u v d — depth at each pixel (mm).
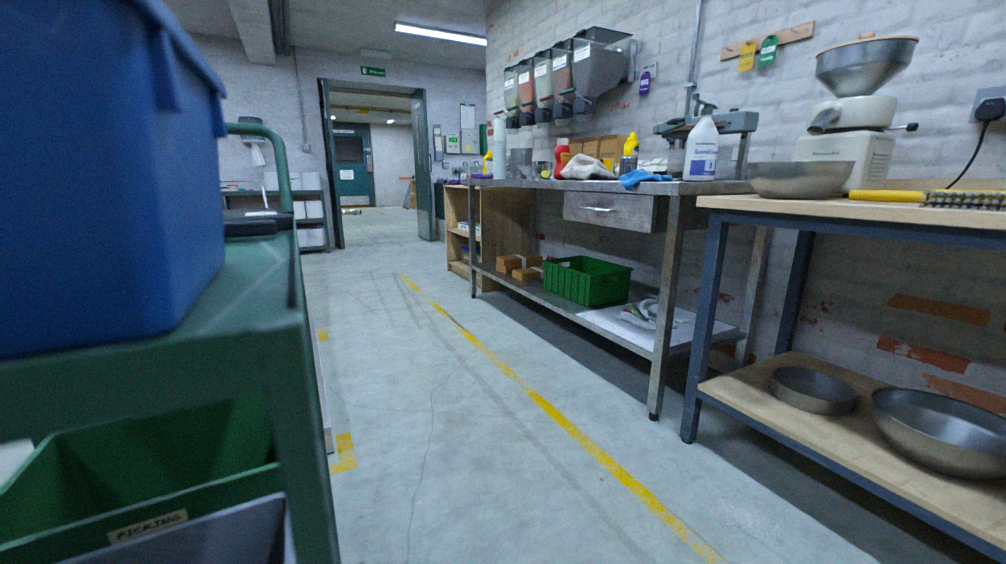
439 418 1486
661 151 1986
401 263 4100
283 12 3177
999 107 985
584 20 2356
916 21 1149
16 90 186
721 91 1682
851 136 1032
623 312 1775
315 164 4698
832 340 1432
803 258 1412
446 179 5323
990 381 1103
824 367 1379
